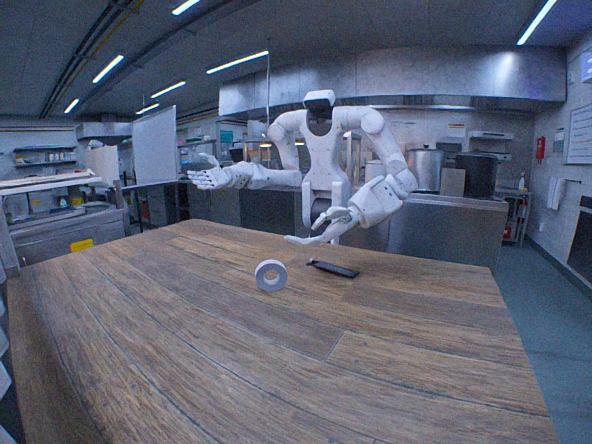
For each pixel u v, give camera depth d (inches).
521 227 123.05
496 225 53.21
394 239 67.80
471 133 118.38
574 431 22.30
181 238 34.66
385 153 35.54
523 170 116.47
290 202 81.86
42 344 10.89
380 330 15.58
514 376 9.86
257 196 88.08
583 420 23.31
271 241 34.11
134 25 70.97
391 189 22.61
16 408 12.64
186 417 8.73
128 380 10.12
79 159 196.62
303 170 174.87
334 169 41.46
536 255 94.40
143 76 126.35
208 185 31.04
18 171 145.94
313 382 11.45
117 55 87.35
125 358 11.59
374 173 70.91
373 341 14.53
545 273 76.17
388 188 22.25
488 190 57.11
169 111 101.07
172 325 15.40
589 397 26.56
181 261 26.53
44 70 84.41
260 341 14.66
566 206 75.78
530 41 71.78
